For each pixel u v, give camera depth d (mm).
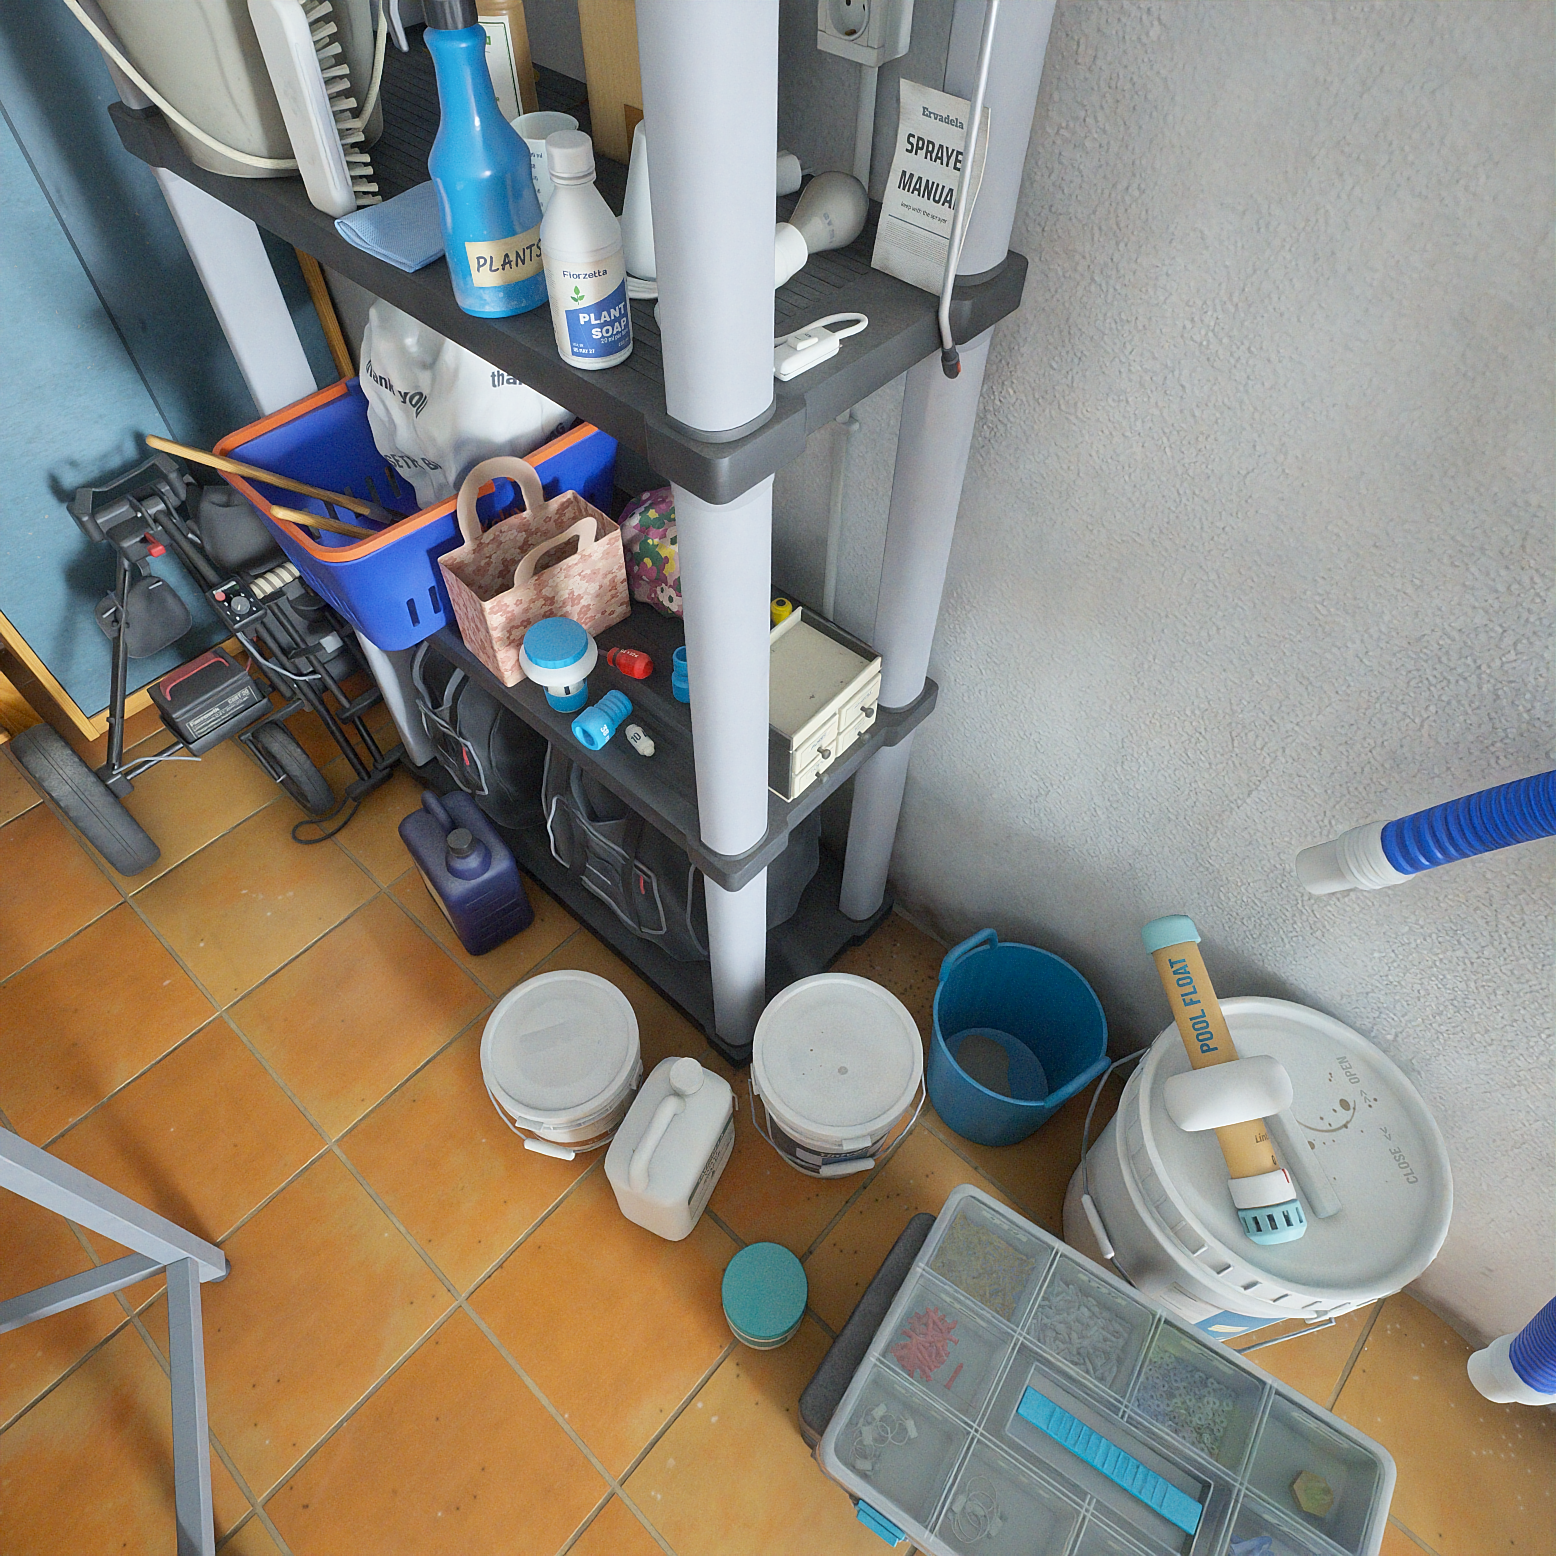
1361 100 699
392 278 888
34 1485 1322
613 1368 1407
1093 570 1094
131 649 1780
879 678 1224
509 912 1737
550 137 680
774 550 1467
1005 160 797
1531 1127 1141
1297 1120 1170
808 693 1194
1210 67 748
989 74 745
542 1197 1541
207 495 1768
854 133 982
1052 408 1007
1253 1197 1063
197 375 1853
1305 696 1012
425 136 1037
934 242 834
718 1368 1408
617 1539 1294
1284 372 838
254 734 1848
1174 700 1129
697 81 553
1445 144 681
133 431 1805
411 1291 1463
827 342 783
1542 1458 1354
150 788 1994
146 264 1695
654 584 1366
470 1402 1382
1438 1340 1436
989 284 869
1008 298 899
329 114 861
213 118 925
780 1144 1523
